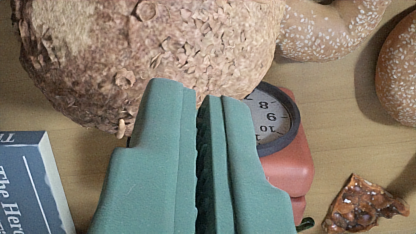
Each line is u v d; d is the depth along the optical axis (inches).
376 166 12.96
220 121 3.63
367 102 11.74
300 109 11.90
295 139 9.33
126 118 6.51
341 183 13.34
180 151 3.04
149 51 5.82
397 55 10.01
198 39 5.86
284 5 7.26
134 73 5.99
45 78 6.51
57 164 13.11
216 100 3.97
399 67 10.06
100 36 5.76
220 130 3.50
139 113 3.59
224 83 6.57
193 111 3.63
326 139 12.43
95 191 13.68
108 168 2.66
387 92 10.61
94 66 5.99
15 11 6.45
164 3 5.58
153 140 3.02
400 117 10.87
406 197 13.65
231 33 6.06
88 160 13.00
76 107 6.70
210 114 3.70
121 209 2.31
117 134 6.99
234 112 3.81
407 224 14.33
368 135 12.34
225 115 3.71
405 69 10.04
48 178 12.50
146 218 2.29
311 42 9.67
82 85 6.21
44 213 13.28
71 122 12.26
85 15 5.71
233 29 6.10
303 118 12.06
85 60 5.98
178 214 2.46
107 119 6.71
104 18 5.62
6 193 12.86
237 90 6.90
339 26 9.64
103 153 12.84
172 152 2.93
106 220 2.20
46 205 13.08
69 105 6.65
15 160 12.14
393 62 10.12
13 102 11.93
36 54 6.49
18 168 12.30
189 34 5.77
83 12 5.71
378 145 12.53
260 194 2.84
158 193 2.52
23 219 13.45
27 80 11.54
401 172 13.08
